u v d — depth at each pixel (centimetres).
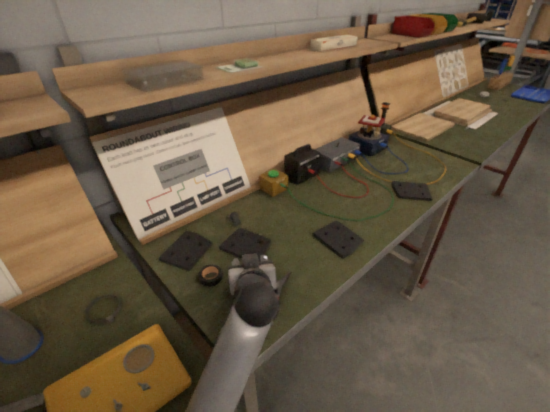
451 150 142.9
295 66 101.1
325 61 109.6
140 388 58.7
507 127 166.1
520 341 160.2
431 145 146.9
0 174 72.6
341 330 164.7
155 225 94.3
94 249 84.5
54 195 78.9
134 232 91.6
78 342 66.2
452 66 211.2
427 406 135.3
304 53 115.0
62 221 80.0
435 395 138.9
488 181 287.5
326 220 100.9
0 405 56.1
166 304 132.2
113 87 78.5
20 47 69.9
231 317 50.8
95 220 84.6
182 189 99.3
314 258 87.4
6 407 55.5
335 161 123.1
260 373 146.1
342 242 91.2
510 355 154.2
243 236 92.8
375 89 159.5
